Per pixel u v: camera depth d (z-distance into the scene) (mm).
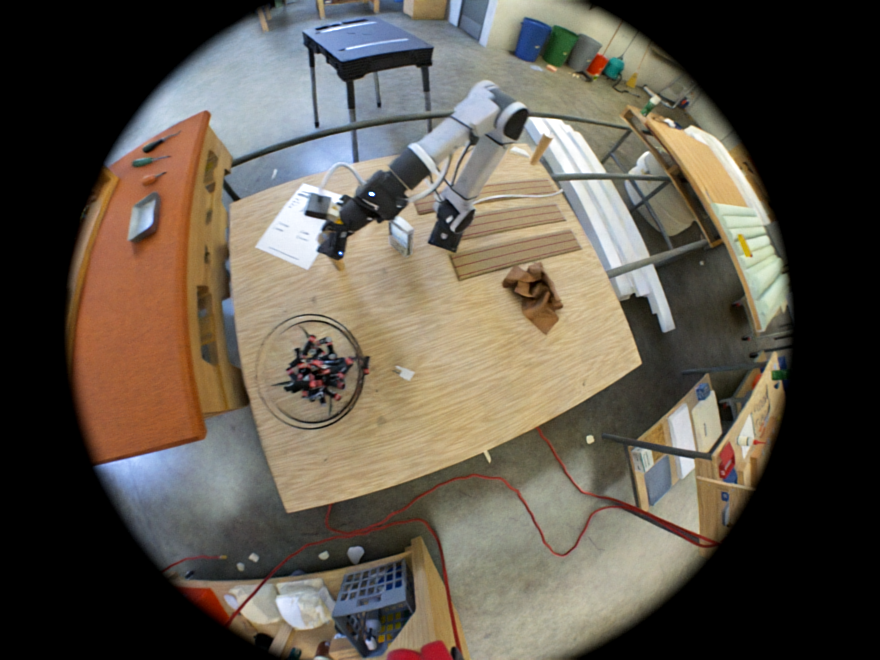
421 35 2404
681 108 3504
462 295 674
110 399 356
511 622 1009
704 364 1613
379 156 1661
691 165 1058
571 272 736
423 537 1133
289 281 631
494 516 1197
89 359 362
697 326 1694
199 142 563
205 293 611
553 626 1003
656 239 1849
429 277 675
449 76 2085
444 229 614
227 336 1257
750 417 655
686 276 1812
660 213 1720
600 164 1696
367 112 1788
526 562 1135
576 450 1329
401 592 689
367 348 615
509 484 1249
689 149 1143
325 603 757
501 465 1271
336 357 499
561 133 1789
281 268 636
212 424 1131
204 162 642
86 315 383
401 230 565
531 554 1150
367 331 625
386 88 1914
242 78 1869
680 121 3099
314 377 492
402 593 683
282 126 1674
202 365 514
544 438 1313
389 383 602
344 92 1851
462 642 663
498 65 2315
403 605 842
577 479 1287
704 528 589
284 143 920
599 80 2751
